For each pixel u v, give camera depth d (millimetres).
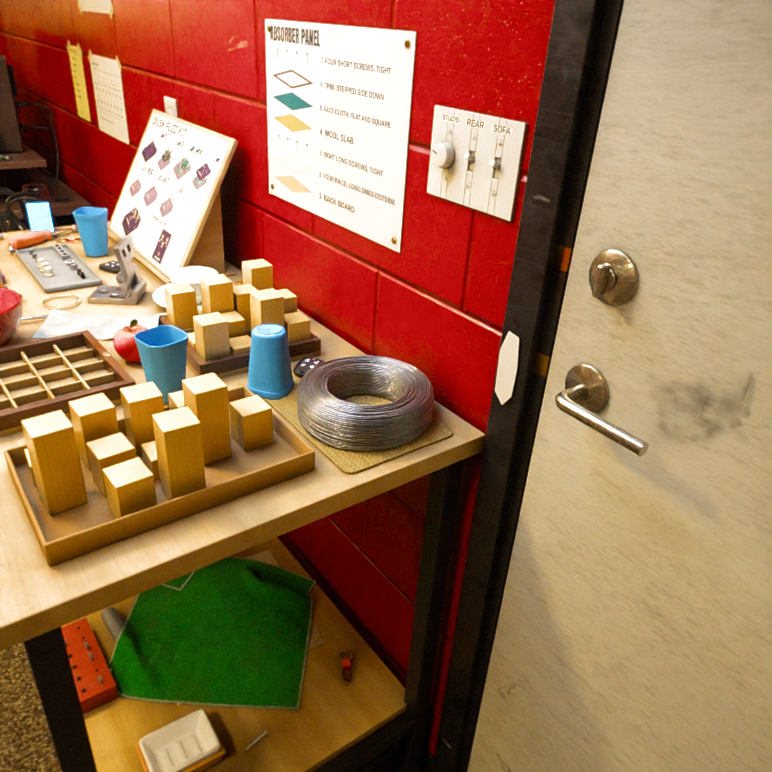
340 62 1024
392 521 1249
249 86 1273
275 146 1247
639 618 823
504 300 873
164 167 1509
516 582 998
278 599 1458
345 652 1358
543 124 736
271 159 1271
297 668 1315
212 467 843
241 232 1463
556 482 879
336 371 983
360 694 1276
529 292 813
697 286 657
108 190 2200
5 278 1368
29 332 1157
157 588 1472
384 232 1042
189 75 1476
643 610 815
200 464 764
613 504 811
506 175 811
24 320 1198
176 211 1425
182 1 1413
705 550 724
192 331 1159
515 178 801
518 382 867
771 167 577
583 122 713
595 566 861
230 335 1100
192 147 1432
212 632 1378
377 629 1412
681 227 655
